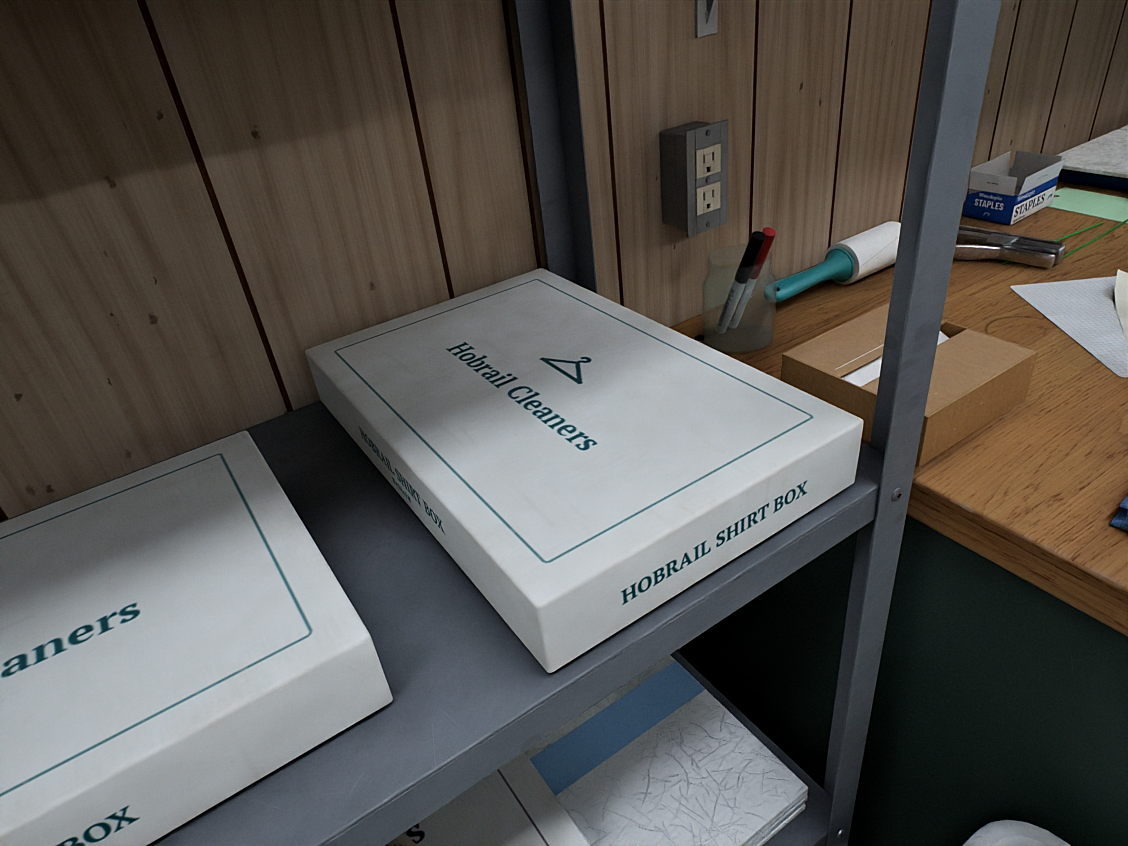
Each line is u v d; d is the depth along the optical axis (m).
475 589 0.459
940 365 0.663
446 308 0.686
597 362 0.569
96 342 0.578
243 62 0.558
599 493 0.437
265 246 0.618
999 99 1.111
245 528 0.445
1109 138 1.215
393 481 0.541
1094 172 1.103
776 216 0.946
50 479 0.599
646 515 0.416
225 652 0.365
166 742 0.326
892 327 0.482
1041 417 0.666
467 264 0.729
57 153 0.519
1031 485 0.594
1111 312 0.806
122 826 0.330
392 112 0.632
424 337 0.640
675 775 0.758
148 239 0.570
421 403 0.546
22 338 0.551
